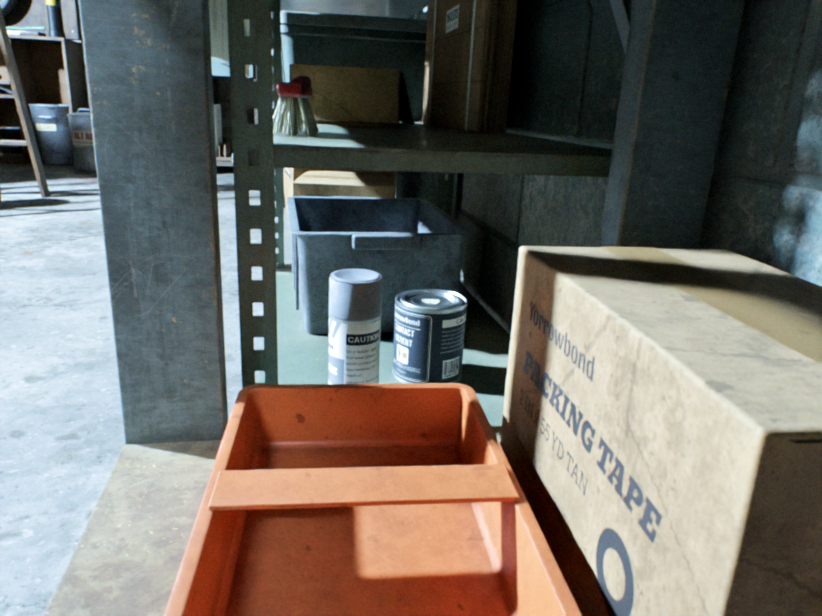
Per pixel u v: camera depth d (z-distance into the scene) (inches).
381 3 71.59
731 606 10.07
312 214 56.45
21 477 35.83
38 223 102.01
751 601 10.09
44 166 174.45
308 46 58.55
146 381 21.99
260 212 24.15
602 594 14.38
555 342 17.41
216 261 21.24
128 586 16.08
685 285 16.63
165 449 22.32
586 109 35.07
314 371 38.34
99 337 56.53
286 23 57.36
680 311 14.46
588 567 15.24
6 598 27.35
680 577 11.28
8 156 175.52
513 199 46.63
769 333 13.19
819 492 9.69
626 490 13.42
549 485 17.90
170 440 22.83
